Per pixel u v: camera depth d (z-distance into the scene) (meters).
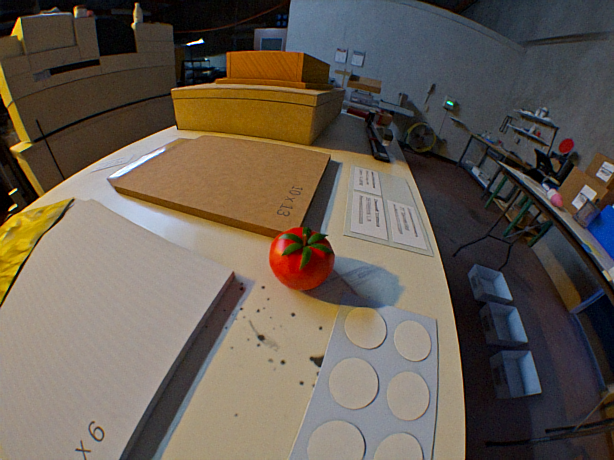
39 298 0.088
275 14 6.375
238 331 0.135
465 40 2.173
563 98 1.264
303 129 0.422
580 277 1.055
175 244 0.173
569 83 1.100
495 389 0.692
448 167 3.564
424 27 2.292
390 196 0.318
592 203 0.479
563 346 0.826
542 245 1.692
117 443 0.050
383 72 3.101
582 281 1.019
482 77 2.483
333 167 0.372
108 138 0.827
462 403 0.102
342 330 0.147
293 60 0.426
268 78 0.474
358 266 0.200
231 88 0.385
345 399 0.107
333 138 0.528
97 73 0.579
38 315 0.078
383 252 0.219
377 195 0.313
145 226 0.196
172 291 0.138
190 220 0.215
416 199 0.329
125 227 0.176
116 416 0.062
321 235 0.165
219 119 0.444
